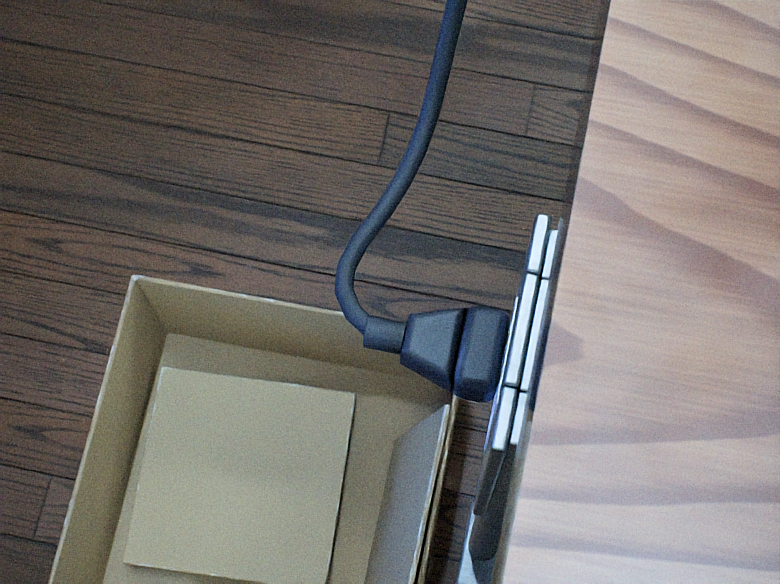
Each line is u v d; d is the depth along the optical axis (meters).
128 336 1.072
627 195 0.241
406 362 0.402
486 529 0.666
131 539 1.122
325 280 1.219
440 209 1.240
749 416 0.228
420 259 1.224
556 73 1.282
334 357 1.173
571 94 1.275
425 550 0.993
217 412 1.155
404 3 1.307
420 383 1.184
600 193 0.241
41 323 1.208
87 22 1.304
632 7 0.253
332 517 1.126
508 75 1.282
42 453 1.171
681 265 0.237
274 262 1.225
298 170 1.253
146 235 1.234
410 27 1.299
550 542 0.222
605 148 0.244
